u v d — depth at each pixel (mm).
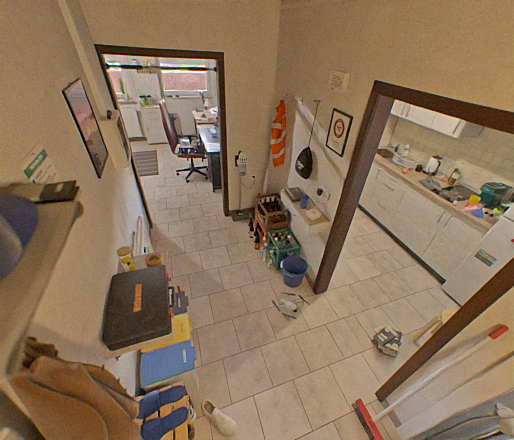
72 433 672
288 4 2196
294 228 2936
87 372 702
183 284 2672
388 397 1828
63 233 441
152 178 4439
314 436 1729
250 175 3402
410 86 1257
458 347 1253
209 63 5404
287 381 1989
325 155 2076
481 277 2397
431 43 1134
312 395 1921
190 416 1614
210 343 2190
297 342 2248
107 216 1600
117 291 1345
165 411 1397
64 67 1352
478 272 2413
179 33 2227
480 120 992
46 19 1262
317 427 1768
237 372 2017
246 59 2530
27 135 889
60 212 473
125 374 1424
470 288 2508
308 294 2672
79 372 673
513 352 1041
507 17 896
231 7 2243
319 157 2168
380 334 2206
